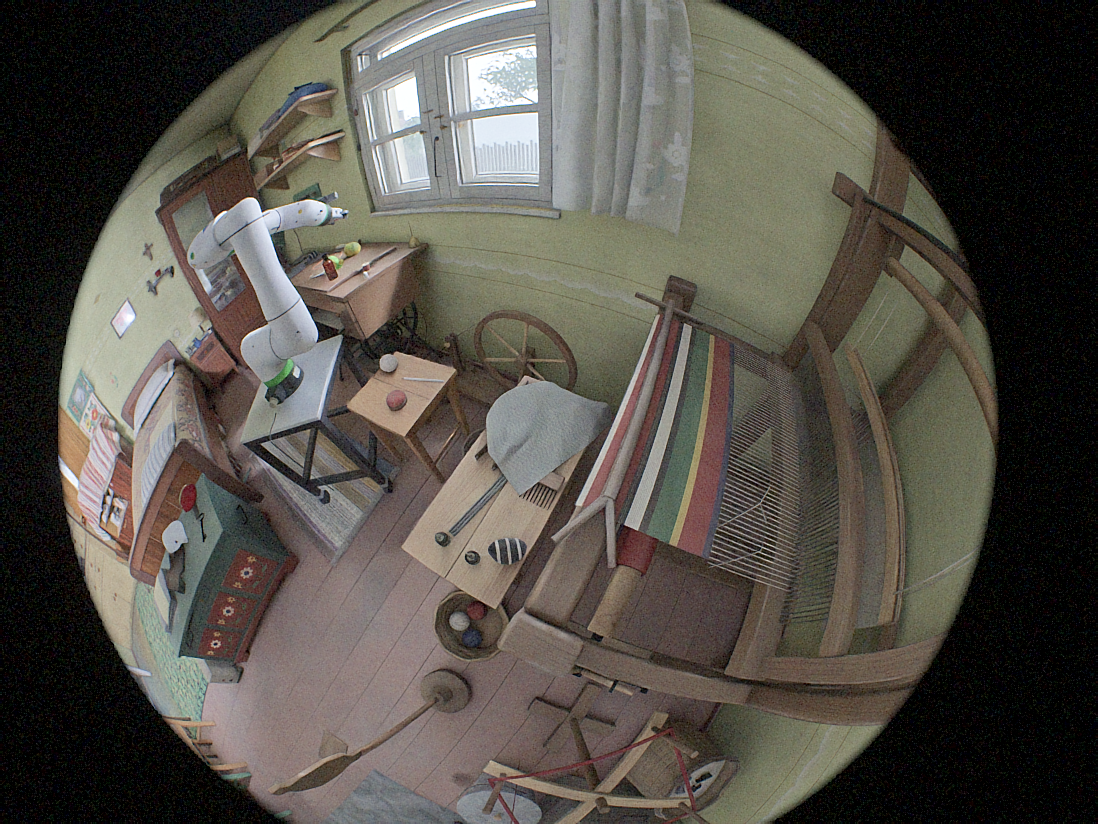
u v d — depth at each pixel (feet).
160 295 2.554
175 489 1.971
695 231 1.919
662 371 1.624
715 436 1.358
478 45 0.908
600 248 2.567
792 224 1.282
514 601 3.143
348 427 4.675
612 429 1.457
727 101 0.737
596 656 1.029
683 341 1.790
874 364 1.434
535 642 0.818
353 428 4.660
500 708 2.314
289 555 3.106
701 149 1.266
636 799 0.571
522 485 2.205
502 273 3.425
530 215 2.589
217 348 4.859
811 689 0.428
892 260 0.501
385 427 2.868
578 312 3.379
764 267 1.762
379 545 3.523
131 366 2.171
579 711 2.179
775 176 1.058
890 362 1.240
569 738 2.017
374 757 1.579
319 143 1.865
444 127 1.920
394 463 4.260
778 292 1.836
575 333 3.670
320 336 4.956
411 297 3.636
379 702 2.207
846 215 0.808
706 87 0.718
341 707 2.030
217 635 1.552
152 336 2.767
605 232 2.394
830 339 1.505
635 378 1.608
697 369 1.636
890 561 0.420
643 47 0.550
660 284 2.548
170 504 1.855
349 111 1.721
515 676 2.581
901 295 0.756
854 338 1.495
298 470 4.156
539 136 1.834
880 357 1.329
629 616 2.953
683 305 2.124
